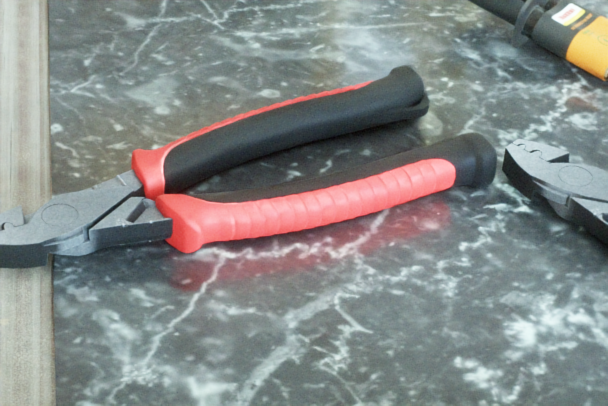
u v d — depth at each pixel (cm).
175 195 52.7
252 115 56.7
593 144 59.2
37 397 47.5
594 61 62.0
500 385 48.6
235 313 50.6
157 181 53.7
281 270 52.4
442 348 49.8
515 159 55.8
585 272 53.1
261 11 65.7
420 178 54.8
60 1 65.6
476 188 56.6
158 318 50.2
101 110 59.4
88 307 50.5
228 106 60.0
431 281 52.4
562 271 53.1
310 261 52.9
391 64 63.0
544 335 50.5
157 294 51.2
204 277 52.0
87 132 58.2
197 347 49.3
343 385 48.2
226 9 65.7
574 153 58.7
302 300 51.3
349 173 54.2
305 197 53.1
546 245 54.2
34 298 51.1
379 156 57.9
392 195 54.5
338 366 48.9
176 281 51.7
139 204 52.8
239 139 55.9
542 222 55.2
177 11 65.4
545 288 52.4
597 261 53.6
